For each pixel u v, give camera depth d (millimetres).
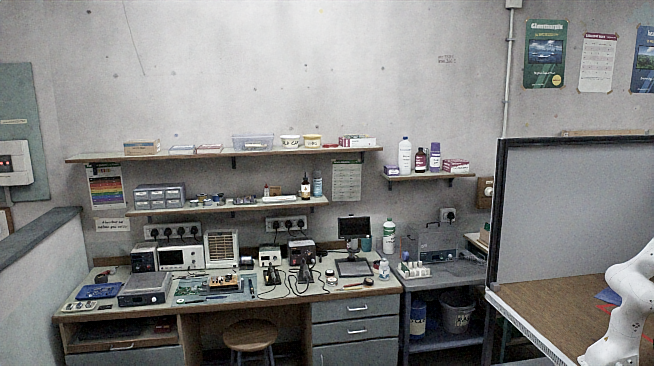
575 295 2136
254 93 2483
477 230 2950
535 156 2154
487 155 2838
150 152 2278
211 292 2184
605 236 2335
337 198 2714
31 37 2208
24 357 1758
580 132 2827
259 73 2464
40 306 1929
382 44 2553
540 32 2713
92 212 2465
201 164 2518
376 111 2637
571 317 1931
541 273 2319
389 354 2322
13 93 2233
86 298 2108
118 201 2477
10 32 2184
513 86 2763
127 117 2387
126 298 2033
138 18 2285
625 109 2956
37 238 1907
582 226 2295
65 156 2371
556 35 2737
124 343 2039
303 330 2634
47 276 2017
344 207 2737
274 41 2439
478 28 2636
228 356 2823
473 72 2693
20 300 1763
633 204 2320
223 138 2508
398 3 2516
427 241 2529
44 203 2405
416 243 2550
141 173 2468
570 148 2177
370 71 2576
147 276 2212
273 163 2594
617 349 1517
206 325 2683
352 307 2216
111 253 2537
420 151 2746
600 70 2851
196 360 2487
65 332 2004
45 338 1952
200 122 2465
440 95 2687
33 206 2397
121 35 2288
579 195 2248
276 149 2426
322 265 2528
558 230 2275
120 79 2336
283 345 2878
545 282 2291
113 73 2323
